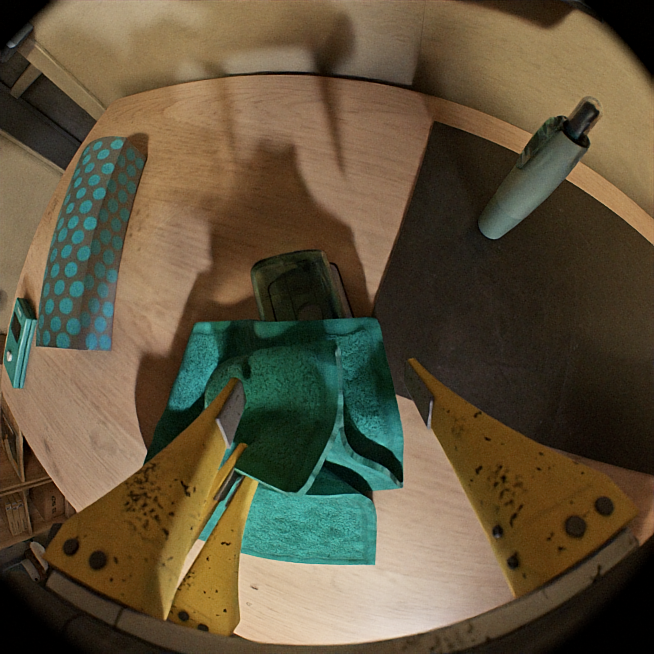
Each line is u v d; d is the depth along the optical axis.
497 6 0.078
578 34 0.057
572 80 0.096
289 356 0.110
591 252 0.141
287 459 0.090
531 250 0.153
